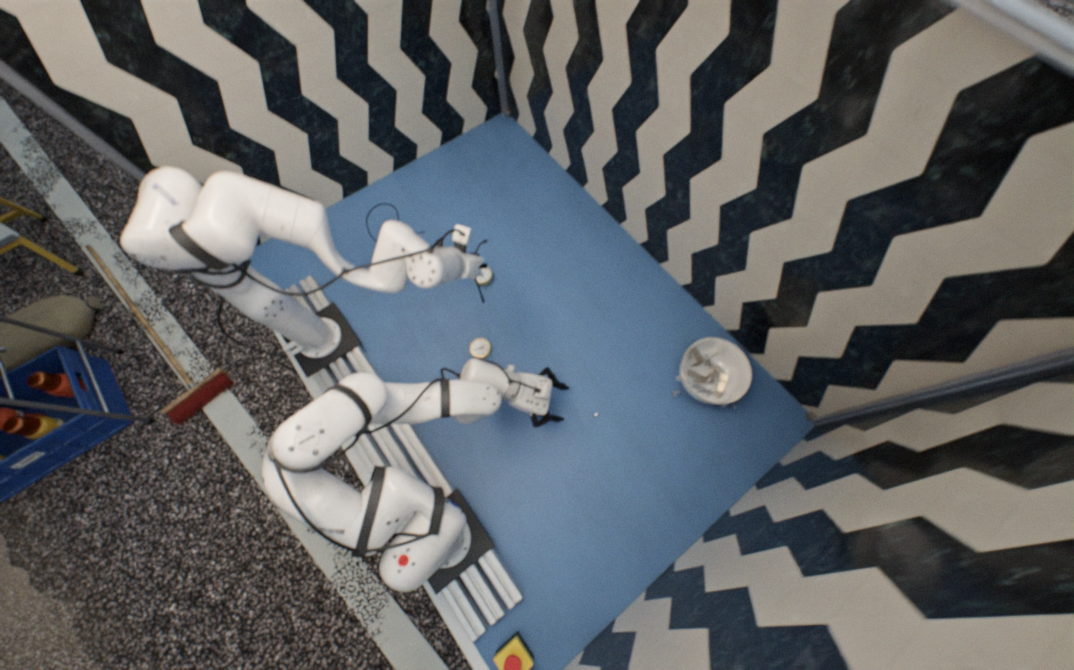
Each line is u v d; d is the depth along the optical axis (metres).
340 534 0.661
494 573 0.981
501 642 0.965
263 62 0.984
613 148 1.174
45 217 2.228
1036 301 0.591
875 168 0.658
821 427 1.109
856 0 0.555
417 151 1.459
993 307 0.640
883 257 0.733
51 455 1.709
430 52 1.219
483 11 1.226
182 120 0.971
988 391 0.681
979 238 0.602
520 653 0.913
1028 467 0.482
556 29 1.070
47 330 1.681
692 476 1.103
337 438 0.633
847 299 0.844
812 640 0.490
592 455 1.120
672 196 1.091
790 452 1.114
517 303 1.281
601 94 1.079
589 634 0.973
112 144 0.924
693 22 0.758
